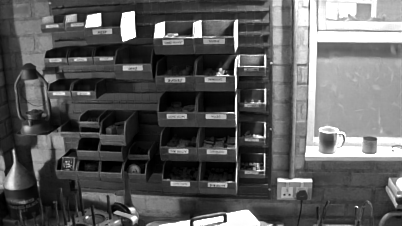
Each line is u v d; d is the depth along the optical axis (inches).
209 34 66.76
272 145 70.91
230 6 65.51
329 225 68.94
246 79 68.24
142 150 72.64
